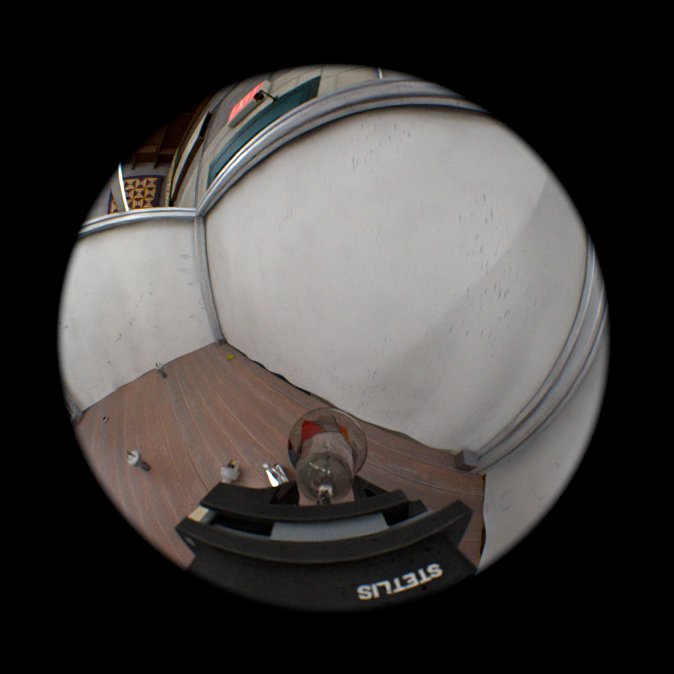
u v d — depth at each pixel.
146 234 0.215
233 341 0.586
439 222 0.122
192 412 0.272
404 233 0.147
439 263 0.144
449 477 0.171
